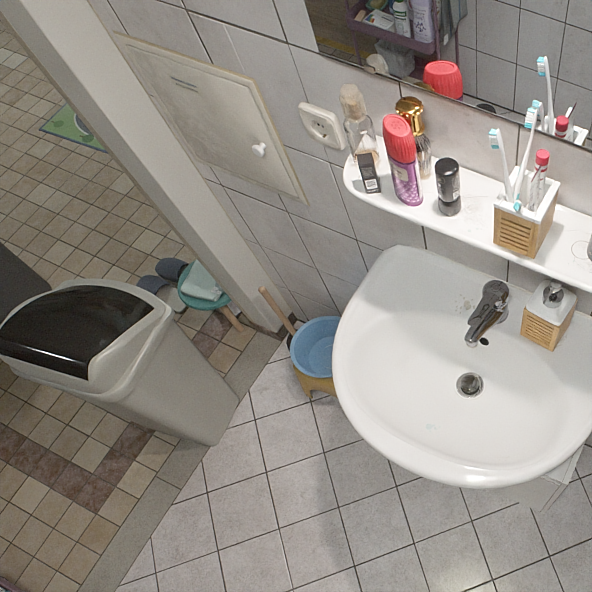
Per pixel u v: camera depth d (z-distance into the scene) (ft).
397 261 3.806
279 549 5.447
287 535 5.509
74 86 3.081
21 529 5.285
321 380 5.487
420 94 2.521
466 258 3.668
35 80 7.845
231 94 3.068
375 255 4.181
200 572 5.289
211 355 6.243
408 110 2.407
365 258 4.300
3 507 5.353
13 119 7.495
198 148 3.787
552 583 5.533
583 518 5.829
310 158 3.363
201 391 5.217
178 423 5.017
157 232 6.877
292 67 2.696
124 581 5.187
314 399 6.132
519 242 2.578
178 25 2.743
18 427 5.703
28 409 5.795
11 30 2.796
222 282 5.338
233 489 5.649
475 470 3.246
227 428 5.914
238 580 5.292
